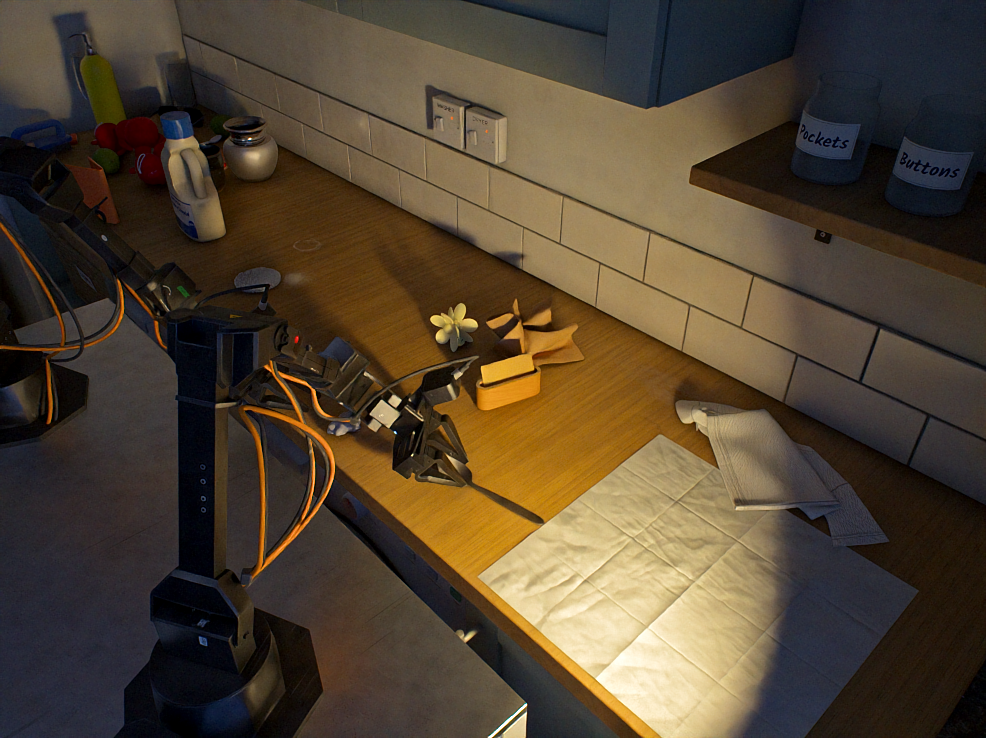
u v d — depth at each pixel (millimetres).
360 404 1299
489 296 1570
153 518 1110
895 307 1107
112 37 2241
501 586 1008
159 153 1950
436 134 1637
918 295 1077
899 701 890
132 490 1153
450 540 1069
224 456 769
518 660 1045
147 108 2387
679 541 1068
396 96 1733
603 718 902
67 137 2131
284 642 942
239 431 1256
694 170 977
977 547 1066
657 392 1327
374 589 1013
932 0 927
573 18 927
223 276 1628
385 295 1572
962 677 915
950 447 1124
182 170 1690
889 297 1107
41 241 2308
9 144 1080
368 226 1812
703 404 1296
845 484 1154
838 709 881
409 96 1700
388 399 1068
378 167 1881
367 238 1765
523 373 1303
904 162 855
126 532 1090
